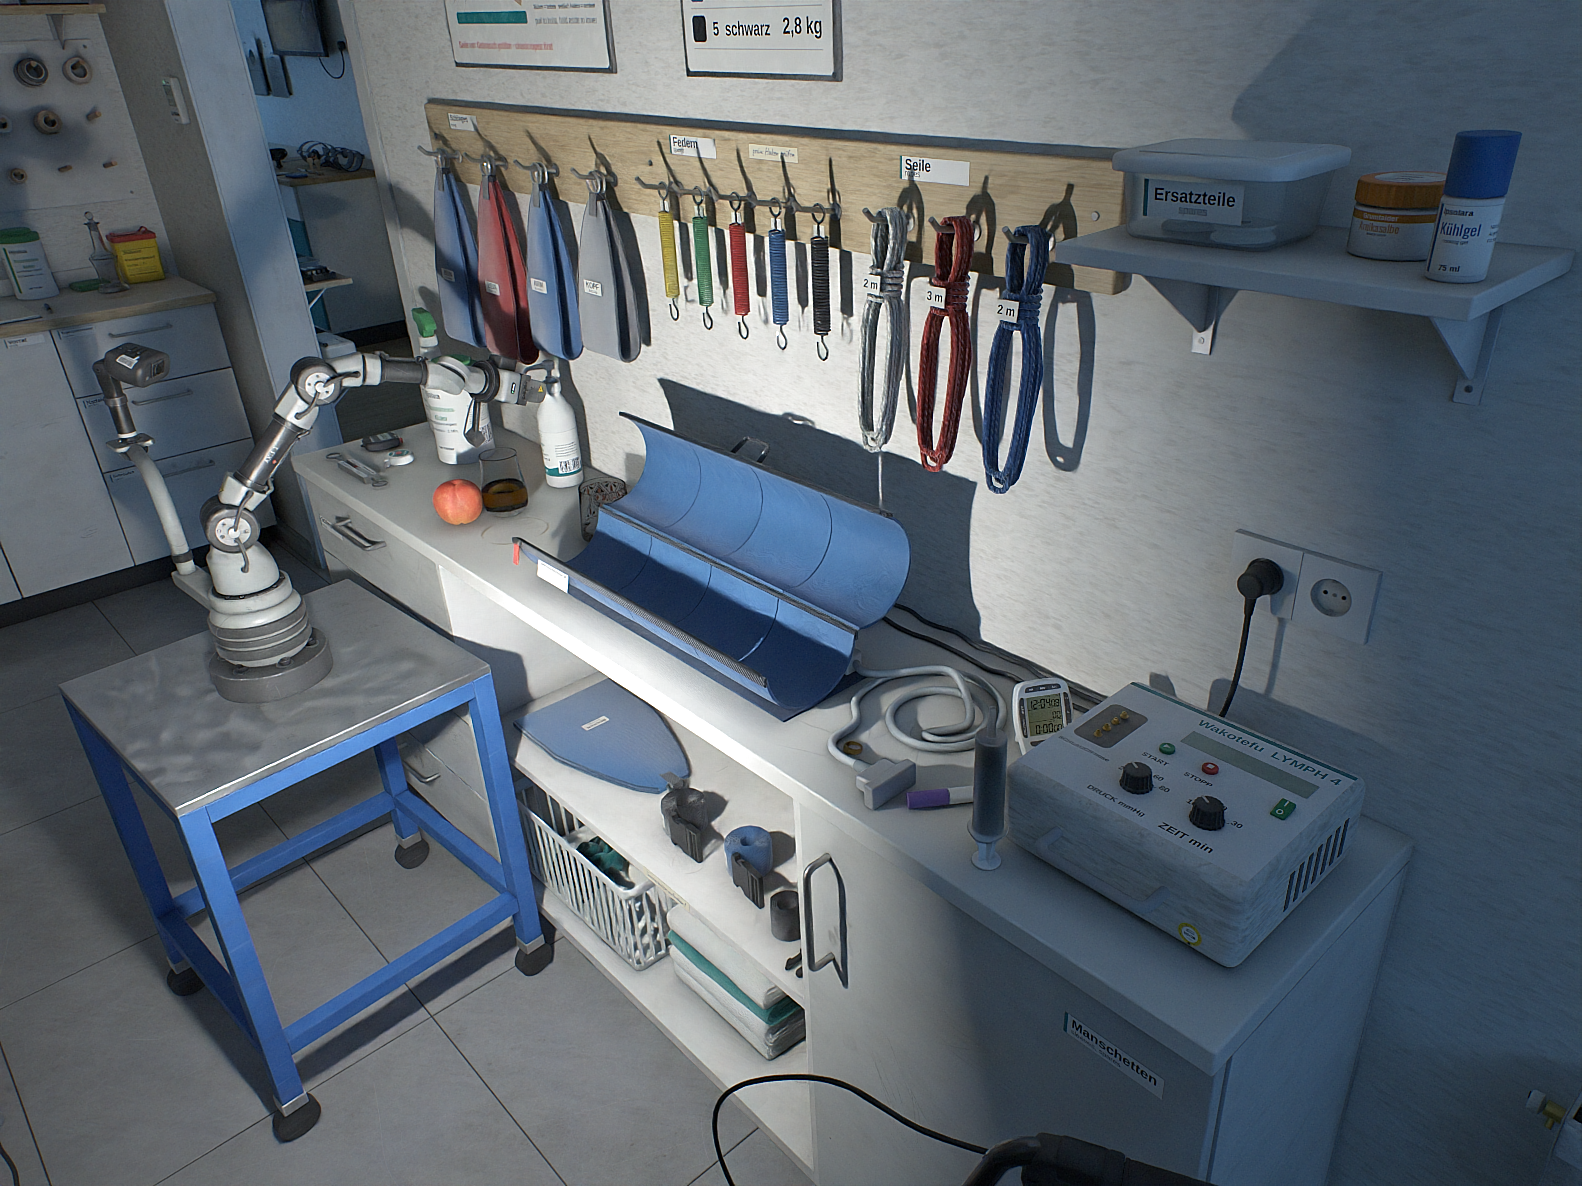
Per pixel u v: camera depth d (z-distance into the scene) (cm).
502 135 203.8
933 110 134.6
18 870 256.7
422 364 182.8
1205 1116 102.9
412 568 209.5
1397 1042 131.5
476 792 227.6
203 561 392.5
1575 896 110.7
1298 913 111.2
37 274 356.2
